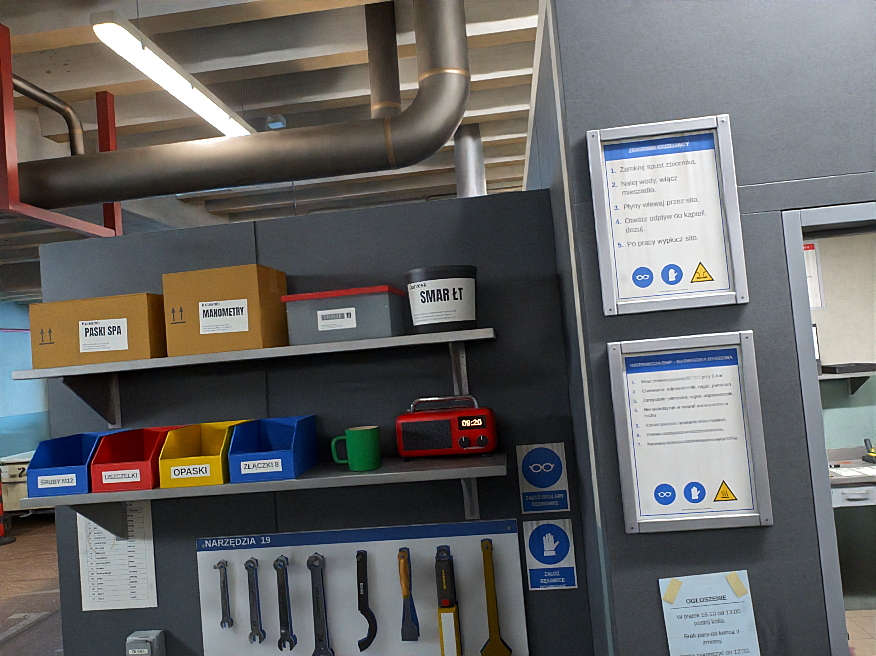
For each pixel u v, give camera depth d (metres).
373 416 1.726
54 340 1.608
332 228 1.756
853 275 4.316
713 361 1.158
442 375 1.712
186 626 1.757
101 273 1.819
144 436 1.770
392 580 1.693
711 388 1.156
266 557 1.730
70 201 2.413
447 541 1.683
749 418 1.142
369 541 1.703
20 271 4.308
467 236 1.718
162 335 1.651
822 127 1.158
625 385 1.172
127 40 1.968
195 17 2.378
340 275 1.749
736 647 1.139
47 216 2.457
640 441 1.166
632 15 1.199
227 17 2.396
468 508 1.635
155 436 1.766
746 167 1.168
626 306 1.170
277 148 2.281
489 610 1.647
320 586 1.696
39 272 4.291
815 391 1.143
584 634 1.651
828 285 4.329
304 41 2.757
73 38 2.449
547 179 1.739
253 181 2.351
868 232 1.220
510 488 1.683
